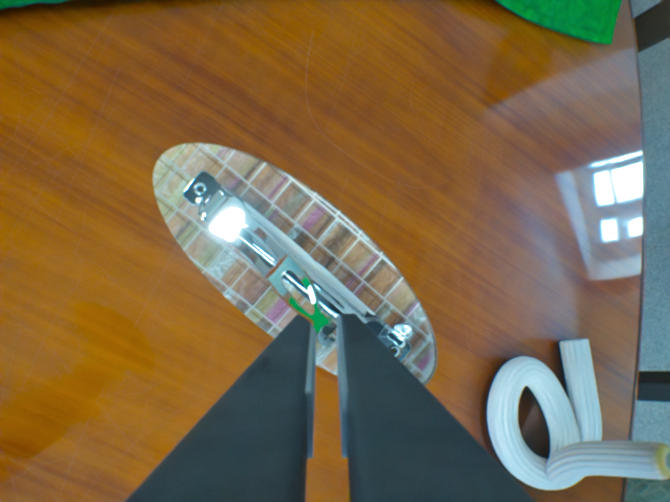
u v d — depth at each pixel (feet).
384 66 1.479
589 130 1.773
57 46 1.140
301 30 1.392
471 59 1.614
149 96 1.201
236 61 1.302
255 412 0.310
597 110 1.807
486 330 1.461
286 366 0.375
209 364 1.153
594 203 1.721
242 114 1.284
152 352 1.111
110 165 1.142
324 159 1.352
